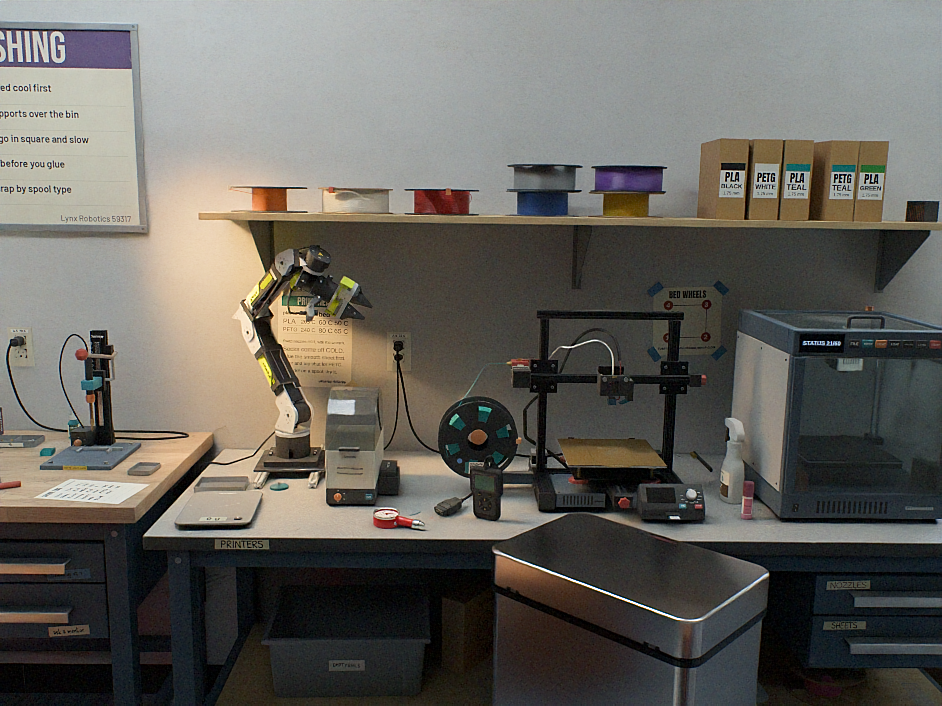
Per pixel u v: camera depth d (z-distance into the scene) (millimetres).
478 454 2179
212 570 2683
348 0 2403
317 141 2467
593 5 2414
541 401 2225
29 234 2500
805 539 1968
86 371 2289
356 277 2534
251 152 2469
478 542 1941
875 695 2290
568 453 2175
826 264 2547
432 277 2538
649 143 2481
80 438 2363
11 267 2515
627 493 2023
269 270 2333
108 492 2058
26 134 2446
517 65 2439
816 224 2245
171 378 2578
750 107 2468
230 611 2707
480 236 2519
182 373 2576
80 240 2505
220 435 2610
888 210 2523
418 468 2446
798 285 2557
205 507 2062
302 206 2497
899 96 2468
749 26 2430
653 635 1442
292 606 2493
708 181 2344
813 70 2453
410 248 2522
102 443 2402
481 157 2481
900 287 2562
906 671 2411
